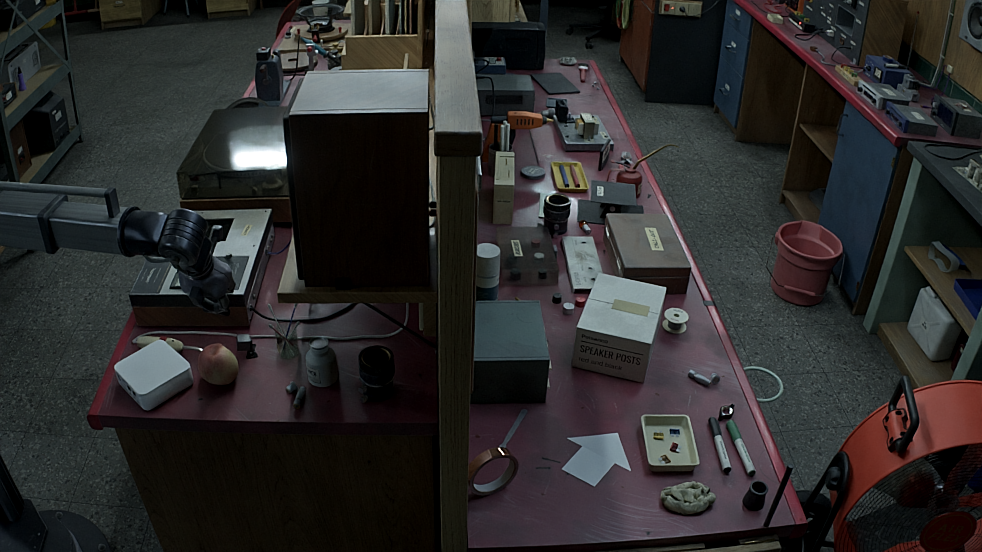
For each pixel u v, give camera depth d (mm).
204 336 1670
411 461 1565
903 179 2872
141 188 3970
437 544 2259
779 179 4279
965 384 1743
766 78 4440
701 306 1805
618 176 2195
